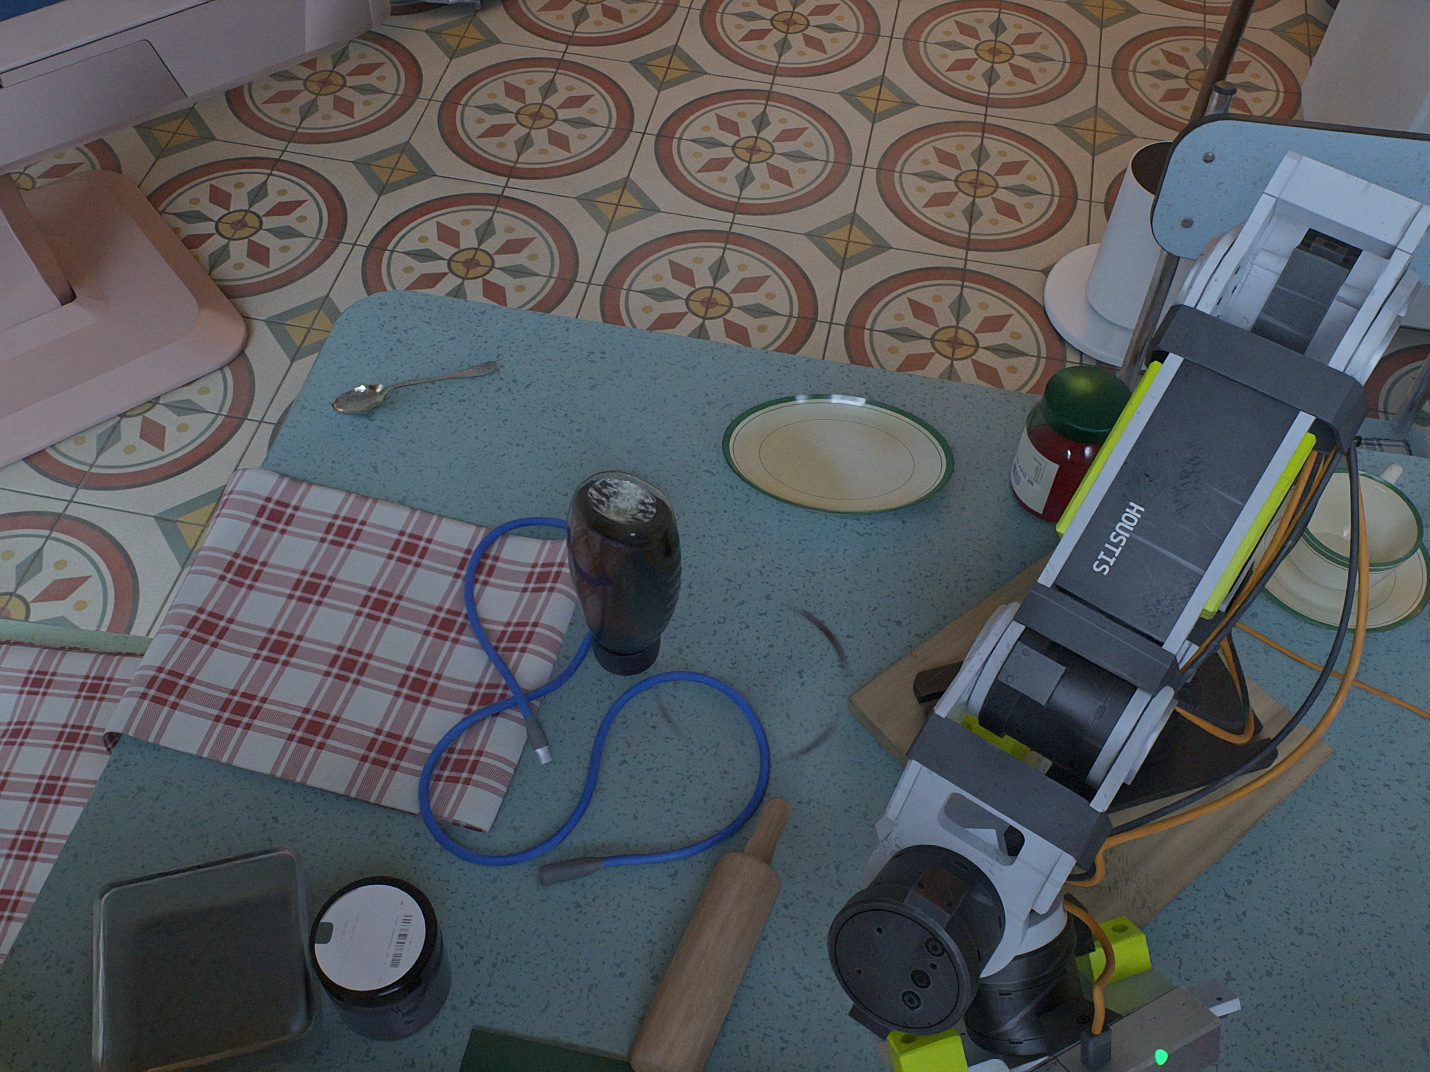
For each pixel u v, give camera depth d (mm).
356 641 982
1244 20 1879
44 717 1254
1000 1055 649
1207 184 1359
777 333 2252
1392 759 960
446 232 2368
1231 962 871
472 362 1153
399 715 948
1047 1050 637
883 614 1017
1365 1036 847
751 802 917
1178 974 866
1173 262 1433
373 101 2572
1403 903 899
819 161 2513
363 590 1008
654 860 892
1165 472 593
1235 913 890
